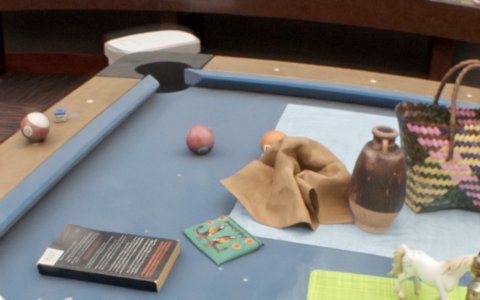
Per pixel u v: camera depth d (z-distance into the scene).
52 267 0.900
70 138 1.235
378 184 0.942
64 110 1.302
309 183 1.039
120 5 3.169
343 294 0.869
